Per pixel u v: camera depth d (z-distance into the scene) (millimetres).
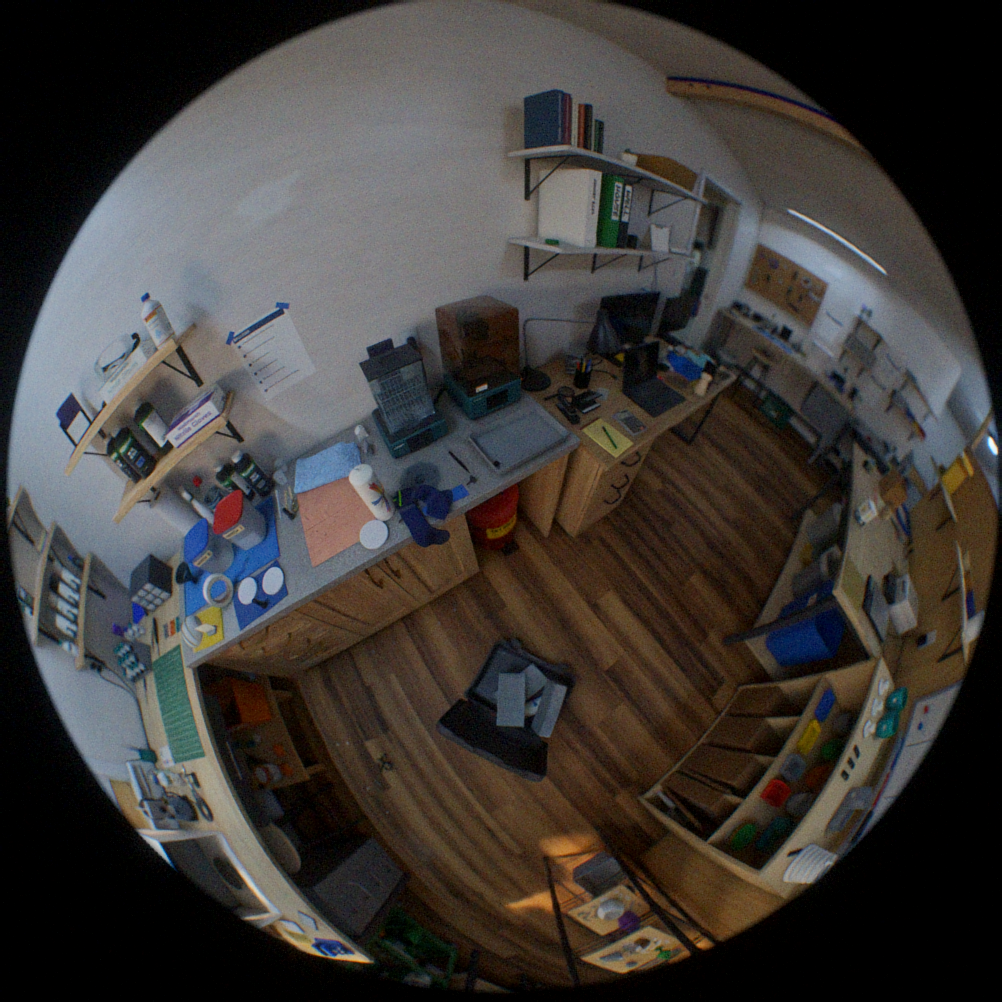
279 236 452
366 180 466
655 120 489
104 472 360
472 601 1509
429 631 1413
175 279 301
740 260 1733
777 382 2356
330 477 896
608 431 1170
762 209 1233
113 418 333
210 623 595
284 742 820
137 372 286
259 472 828
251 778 631
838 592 546
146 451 447
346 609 957
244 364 646
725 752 714
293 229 463
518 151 533
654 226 865
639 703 1150
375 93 217
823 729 408
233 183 228
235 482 785
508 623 1439
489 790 930
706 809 500
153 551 677
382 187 510
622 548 1660
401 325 922
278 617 669
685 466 2016
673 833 618
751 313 2212
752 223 1359
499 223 795
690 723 1038
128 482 464
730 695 1080
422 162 495
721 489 1886
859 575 549
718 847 270
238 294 489
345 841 635
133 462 398
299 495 885
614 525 1751
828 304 1286
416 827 772
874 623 407
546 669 1275
